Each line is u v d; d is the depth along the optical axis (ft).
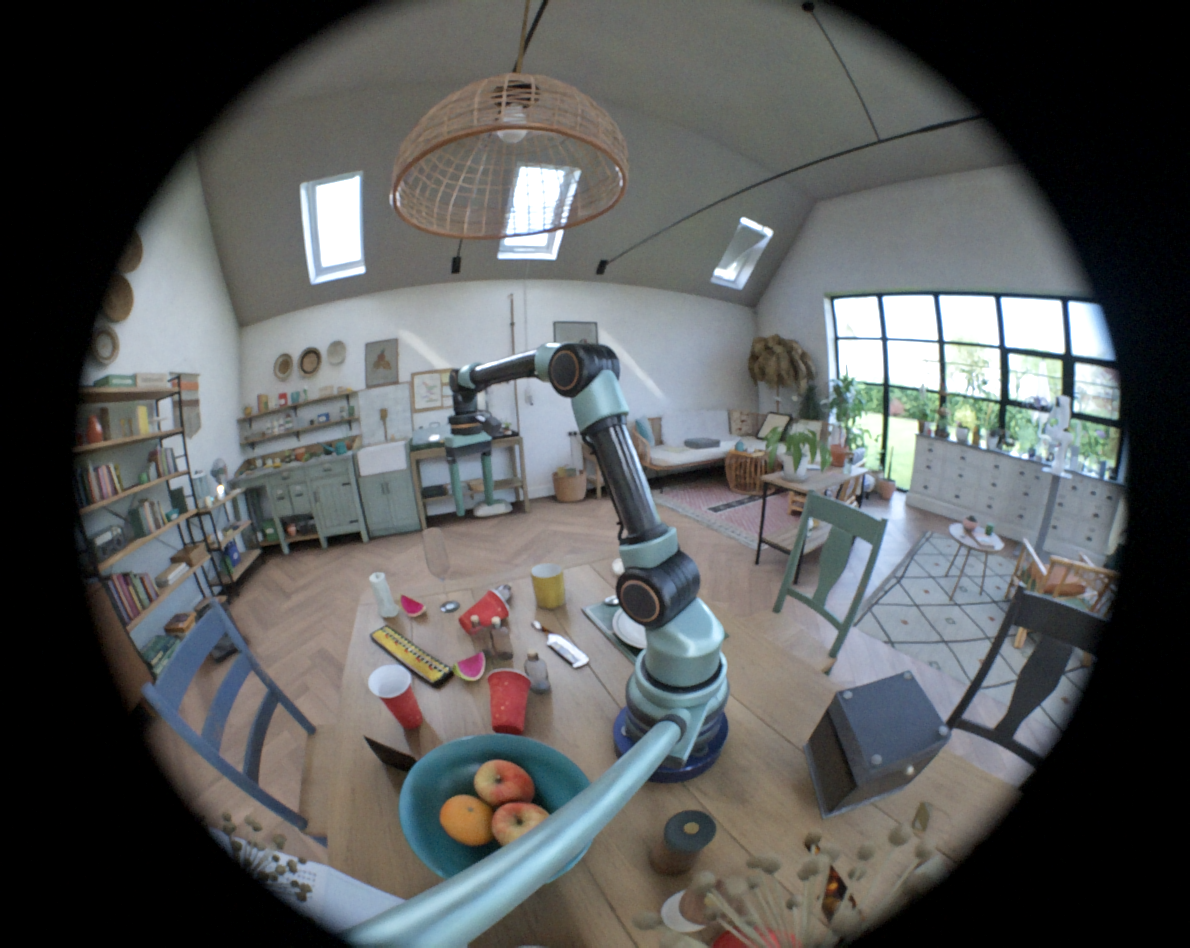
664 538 1.196
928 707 0.716
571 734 1.541
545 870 0.246
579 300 13.176
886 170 6.267
